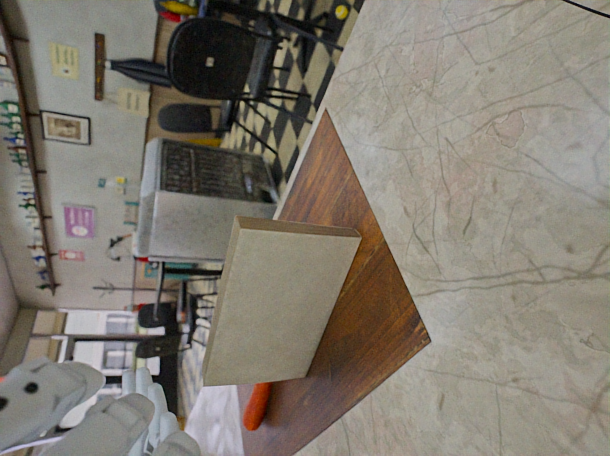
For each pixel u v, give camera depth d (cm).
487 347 19.9
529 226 18.3
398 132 29.0
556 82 17.6
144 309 455.7
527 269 18.2
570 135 16.8
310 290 33.1
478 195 21.4
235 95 191.7
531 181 18.4
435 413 22.7
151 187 243.7
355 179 34.1
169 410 730.1
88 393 11.1
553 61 17.8
